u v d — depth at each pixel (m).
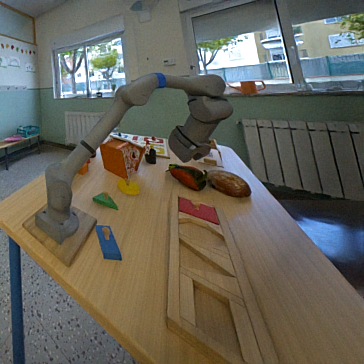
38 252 0.362
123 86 0.478
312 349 0.212
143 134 2.086
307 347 0.213
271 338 0.223
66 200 0.382
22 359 0.462
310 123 1.233
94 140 0.435
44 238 0.384
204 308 0.252
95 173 0.693
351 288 0.270
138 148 0.699
